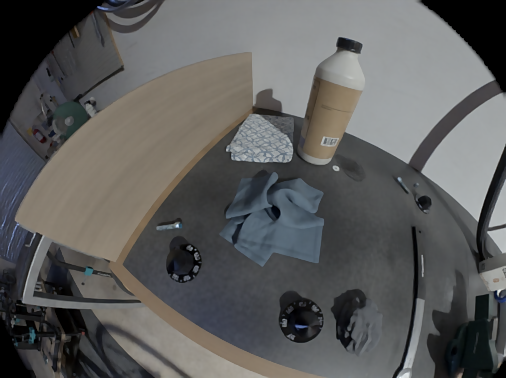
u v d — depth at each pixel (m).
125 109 0.127
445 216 0.262
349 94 0.153
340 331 0.167
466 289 0.170
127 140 0.156
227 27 0.200
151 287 0.192
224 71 0.241
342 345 0.162
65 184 0.093
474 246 0.219
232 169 0.293
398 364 0.134
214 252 0.220
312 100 0.193
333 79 0.142
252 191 0.243
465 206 0.282
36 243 0.094
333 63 0.128
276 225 0.228
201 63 0.182
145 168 0.211
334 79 0.142
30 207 0.051
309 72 0.274
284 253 0.219
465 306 0.152
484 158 0.136
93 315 0.751
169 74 0.149
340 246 0.227
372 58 0.171
